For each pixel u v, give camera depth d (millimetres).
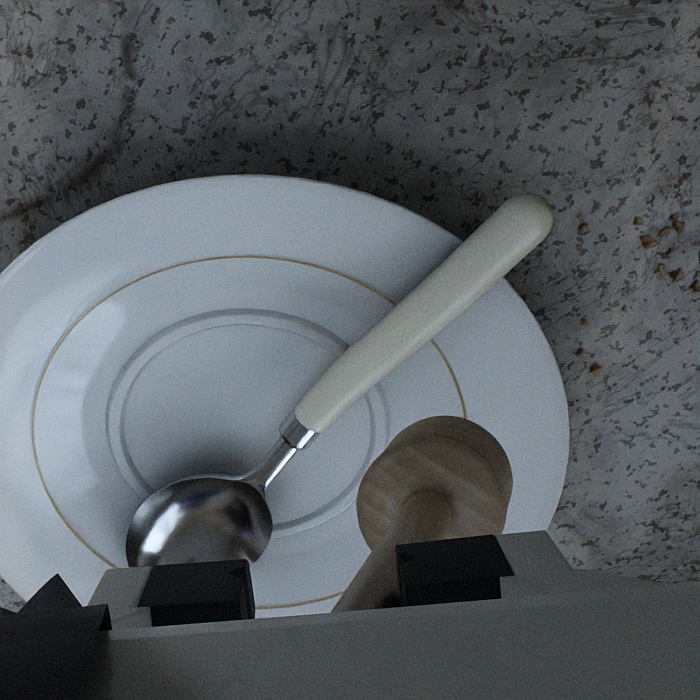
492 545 124
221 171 287
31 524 333
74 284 291
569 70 261
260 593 339
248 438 318
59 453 326
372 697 69
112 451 326
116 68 277
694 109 261
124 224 278
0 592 370
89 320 300
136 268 288
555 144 271
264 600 339
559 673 68
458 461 180
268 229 276
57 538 336
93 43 275
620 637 72
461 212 283
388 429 310
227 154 284
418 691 69
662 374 297
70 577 341
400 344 276
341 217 269
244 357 305
